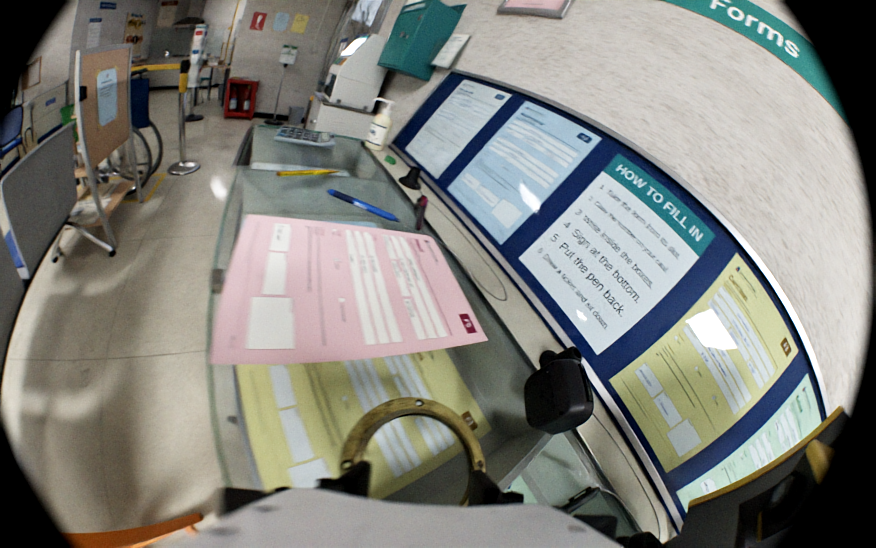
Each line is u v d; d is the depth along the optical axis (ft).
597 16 0.837
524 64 1.426
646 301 0.870
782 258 0.329
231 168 5.440
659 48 0.624
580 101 1.169
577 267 1.135
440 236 1.412
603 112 1.068
